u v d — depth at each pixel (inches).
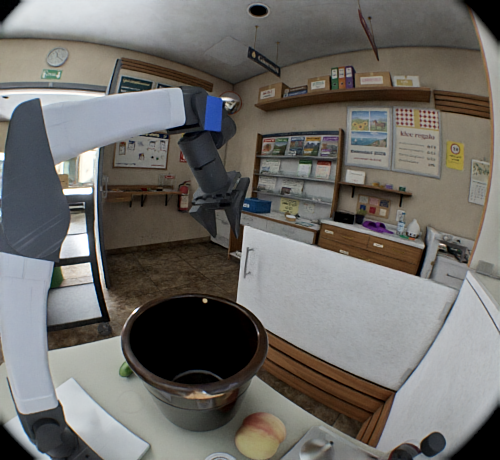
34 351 3.85
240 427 8.32
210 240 147.57
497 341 4.16
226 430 8.70
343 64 70.13
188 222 131.61
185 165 120.40
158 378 6.04
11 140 2.65
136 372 6.11
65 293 46.22
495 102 6.61
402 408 12.49
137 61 78.22
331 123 81.93
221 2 45.98
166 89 7.96
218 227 137.73
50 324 31.95
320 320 28.97
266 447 6.24
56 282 56.28
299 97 82.01
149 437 6.97
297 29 59.24
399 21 33.43
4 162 2.62
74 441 3.99
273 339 35.26
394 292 20.84
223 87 122.83
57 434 2.95
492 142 8.73
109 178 89.79
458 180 44.28
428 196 54.72
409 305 19.18
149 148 101.01
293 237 82.59
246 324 11.45
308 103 87.10
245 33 67.14
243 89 121.15
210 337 13.37
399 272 20.53
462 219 44.34
